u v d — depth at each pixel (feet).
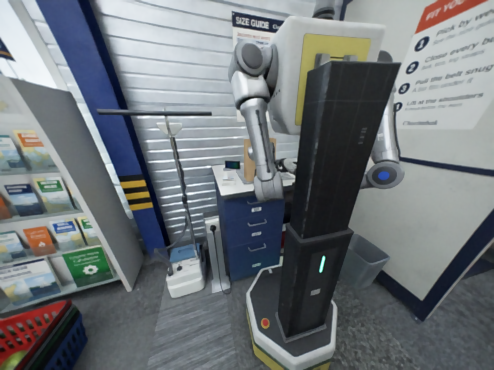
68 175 2.966
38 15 3.077
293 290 2.152
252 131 1.624
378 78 1.289
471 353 3.304
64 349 2.962
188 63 3.884
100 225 3.523
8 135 3.324
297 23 1.324
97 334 3.565
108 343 3.418
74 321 3.129
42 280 3.721
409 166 3.445
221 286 3.956
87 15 3.182
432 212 3.219
